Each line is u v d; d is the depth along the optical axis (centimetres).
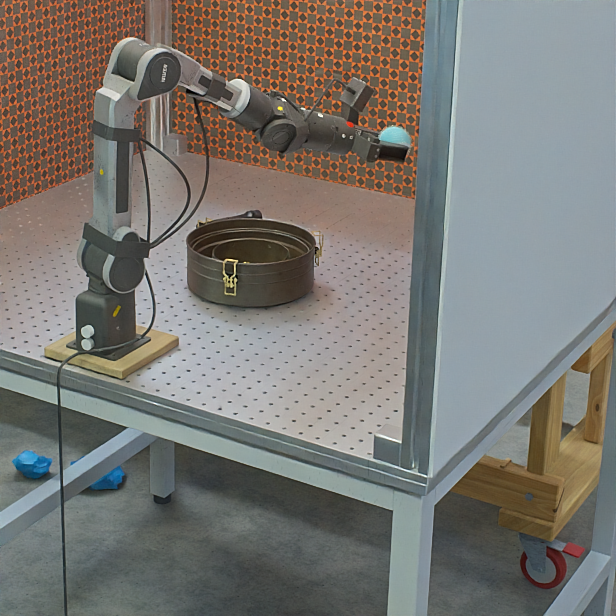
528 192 195.0
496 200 185.1
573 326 224.7
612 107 220.2
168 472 333.6
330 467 193.1
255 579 308.8
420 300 177.9
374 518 333.2
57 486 298.1
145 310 230.5
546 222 203.9
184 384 206.6
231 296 232.2
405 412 183.6
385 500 190.3
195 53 301.1
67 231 262.3
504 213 188.6
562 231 210.9
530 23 183.4
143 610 297.0
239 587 305.8
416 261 176.5
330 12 283.0
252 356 216.0
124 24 294.3
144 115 306.6
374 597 304.2
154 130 308.1
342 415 199.5
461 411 189.0
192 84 208.3
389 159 227.8
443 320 177.4
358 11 279.9
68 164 287.3
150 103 305.4
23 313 227.7
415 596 192.4
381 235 266.2
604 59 212.3
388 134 231.8
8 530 285.1
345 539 324.6
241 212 275.1
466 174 174.7
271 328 225.7
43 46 273.7
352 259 254.4
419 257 176.1
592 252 225.8
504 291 194.3
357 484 191.8
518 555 321.0
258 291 231.8
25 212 270.8
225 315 229.8
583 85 206.3
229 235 248.5
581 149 211.1
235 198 282.5
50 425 369.3
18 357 214.1
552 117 197.5
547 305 211.5
